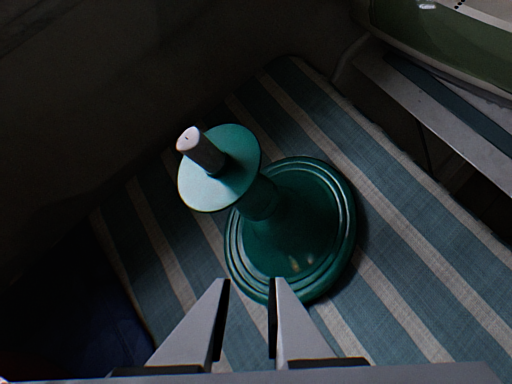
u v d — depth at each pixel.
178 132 0.484
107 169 0.446
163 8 0.403
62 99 0.381
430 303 0.289
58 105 0.382
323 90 0.414
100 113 0.411
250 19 0.474
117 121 0.427
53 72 0.366
